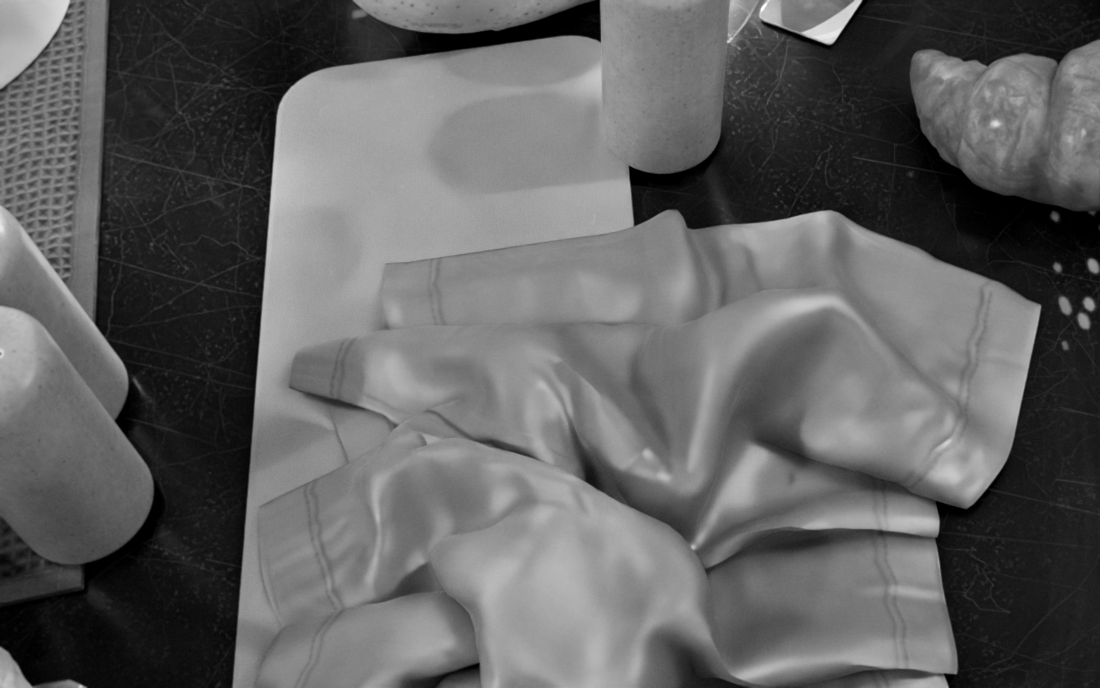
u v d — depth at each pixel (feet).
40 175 2.037
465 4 1.984
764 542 1.643
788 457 1.701
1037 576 1.605
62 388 1.529
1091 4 2.036
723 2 1.739
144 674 1.642
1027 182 1.795
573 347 1.688
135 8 2.209
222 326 1.884
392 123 2.022
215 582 1.694
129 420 1.822
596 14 2.114
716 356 1.590
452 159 1.978
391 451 1.646
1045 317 1.777
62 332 1.673
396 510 1.636
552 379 1.664
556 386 1.664
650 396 1.678
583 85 2.026
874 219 1.877
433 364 1.727
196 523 1.736
